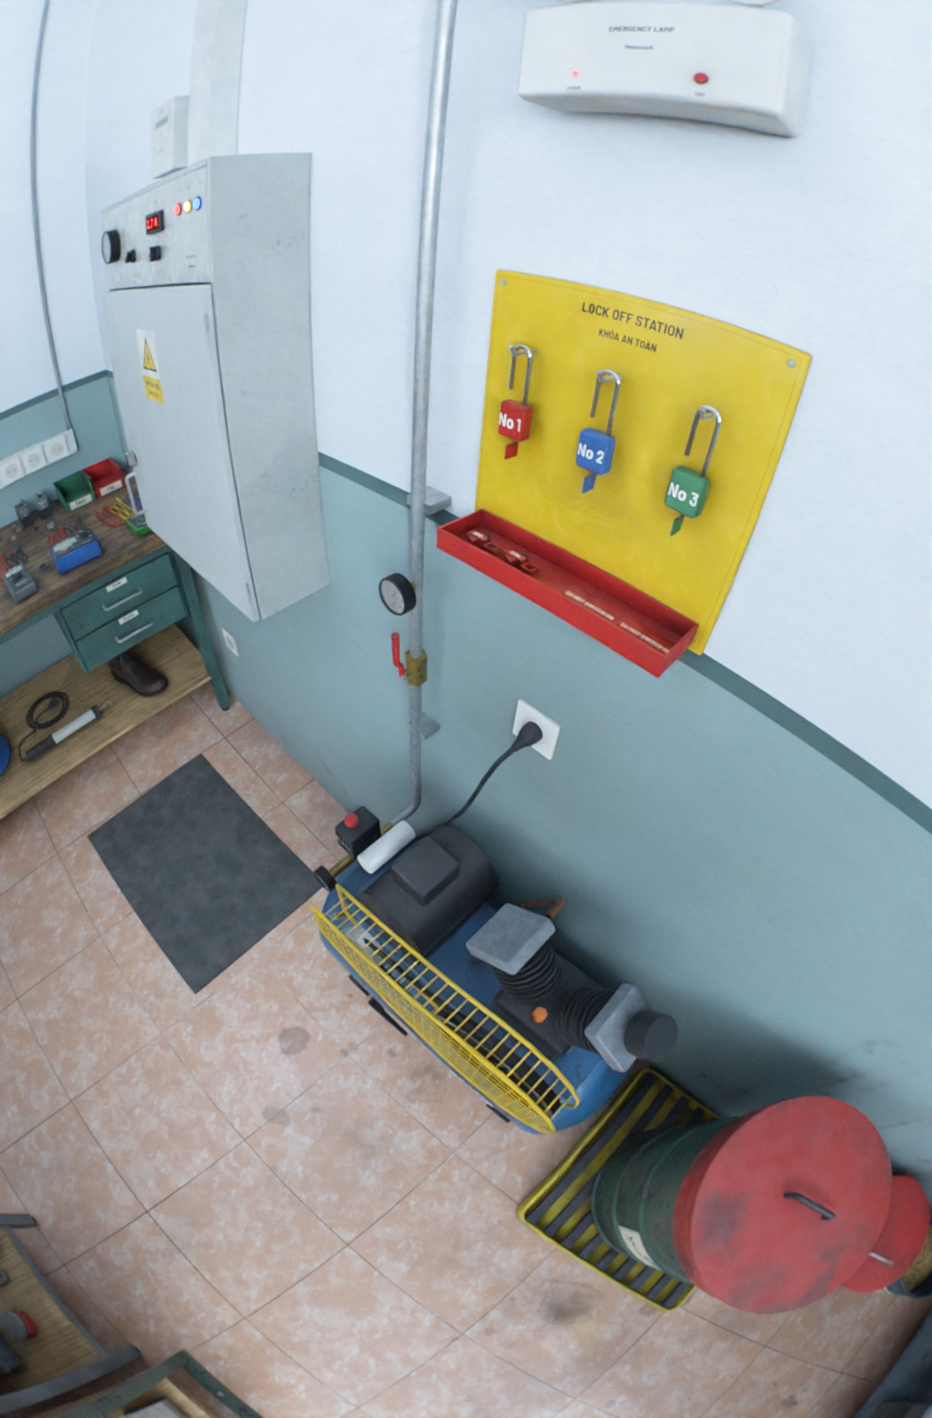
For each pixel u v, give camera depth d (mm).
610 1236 944
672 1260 646
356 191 562
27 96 569
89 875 1635
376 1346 789
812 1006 798
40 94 598
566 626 778
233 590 1070
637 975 1155
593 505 626
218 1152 1130
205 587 1806
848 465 412
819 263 320
